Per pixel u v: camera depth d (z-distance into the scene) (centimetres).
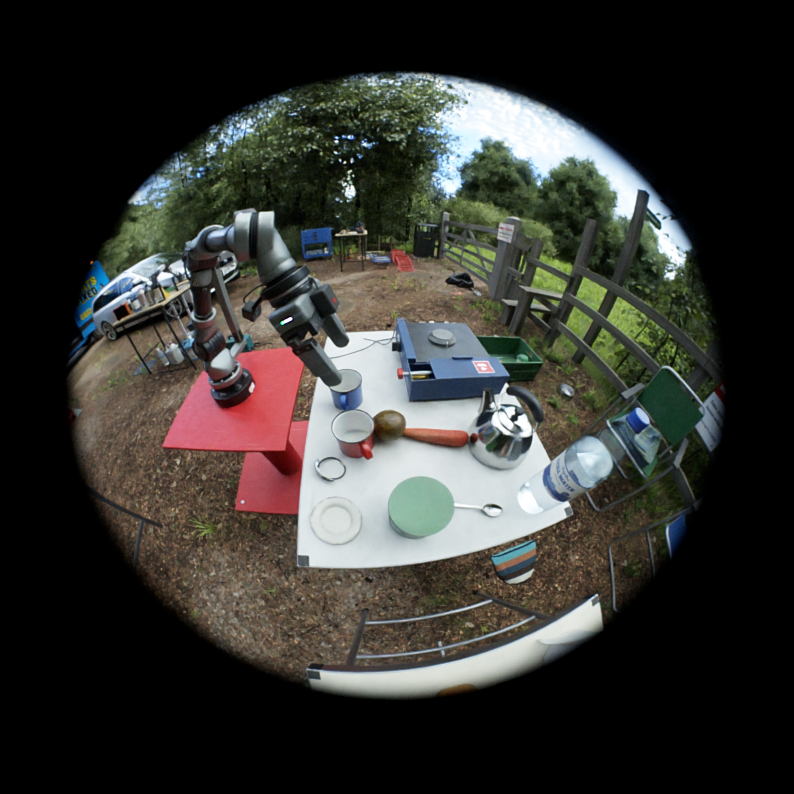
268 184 396.3
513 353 199.4
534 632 16.6
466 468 45.2
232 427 55.5
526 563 71.0
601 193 607.6
